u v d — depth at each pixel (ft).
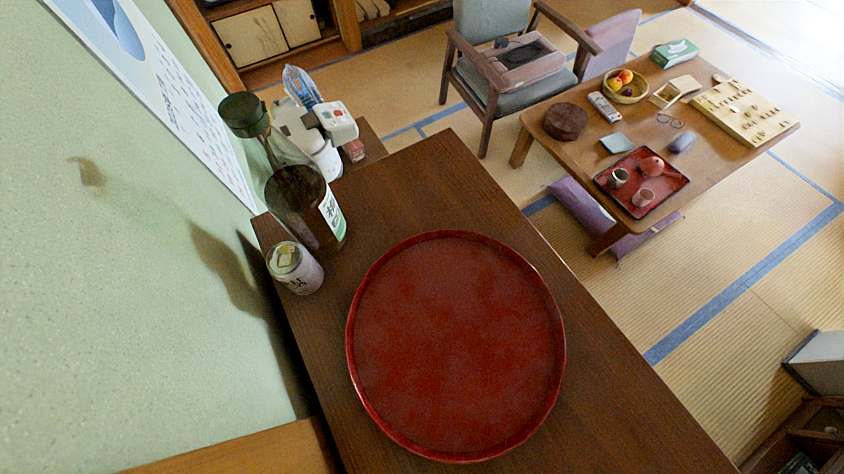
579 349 1.654
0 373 0.509
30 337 0.576
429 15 9.460
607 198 5.222
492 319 1.704
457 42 6.179
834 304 5.839
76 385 0.611
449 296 1.762
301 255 1.511
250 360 1.320
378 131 7.798
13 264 0.612
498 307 1.733
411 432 1.473
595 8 10.141
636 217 4.970
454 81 7.037
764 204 6.815
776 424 4.989
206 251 1.439
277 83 8.592
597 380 1.588
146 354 0.812
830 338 5.211
